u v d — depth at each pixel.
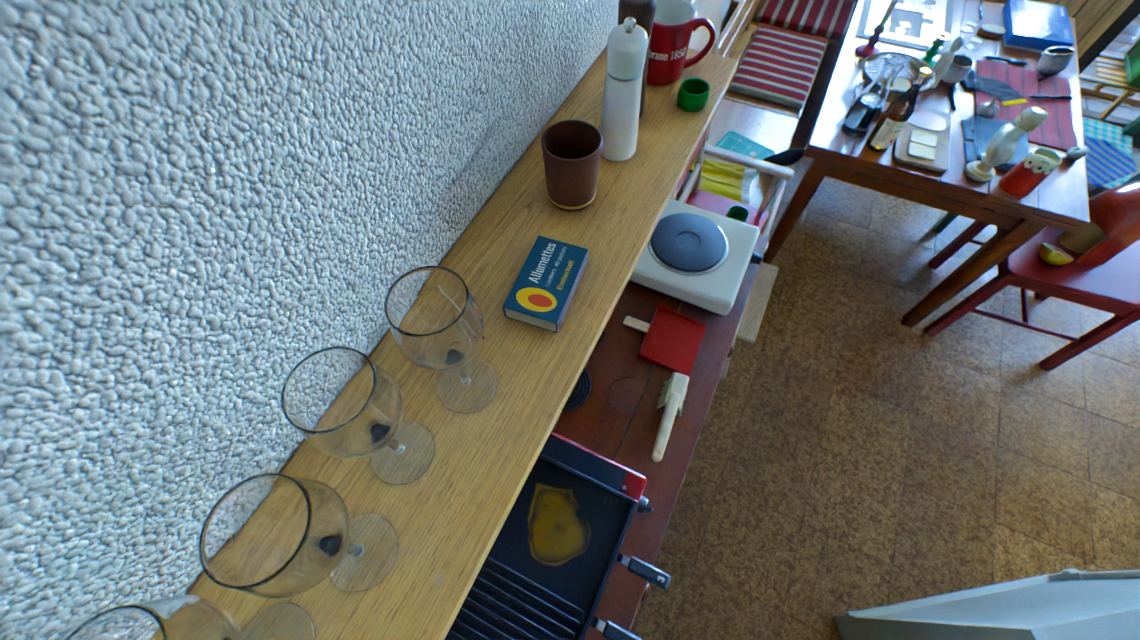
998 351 1.996
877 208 2.408
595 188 0.621
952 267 2.216
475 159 0.580
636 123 0.635
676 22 0.740
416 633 0.397
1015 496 1.707
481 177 0.610
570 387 0.508
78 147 0.237
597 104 0.742
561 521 0.792
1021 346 2.005
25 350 0.249
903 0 1.987
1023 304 1.872
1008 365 1.963
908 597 1.558
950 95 1.675
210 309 0.336
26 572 0.291
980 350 2.000
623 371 1.057
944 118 1.590
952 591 1.564
